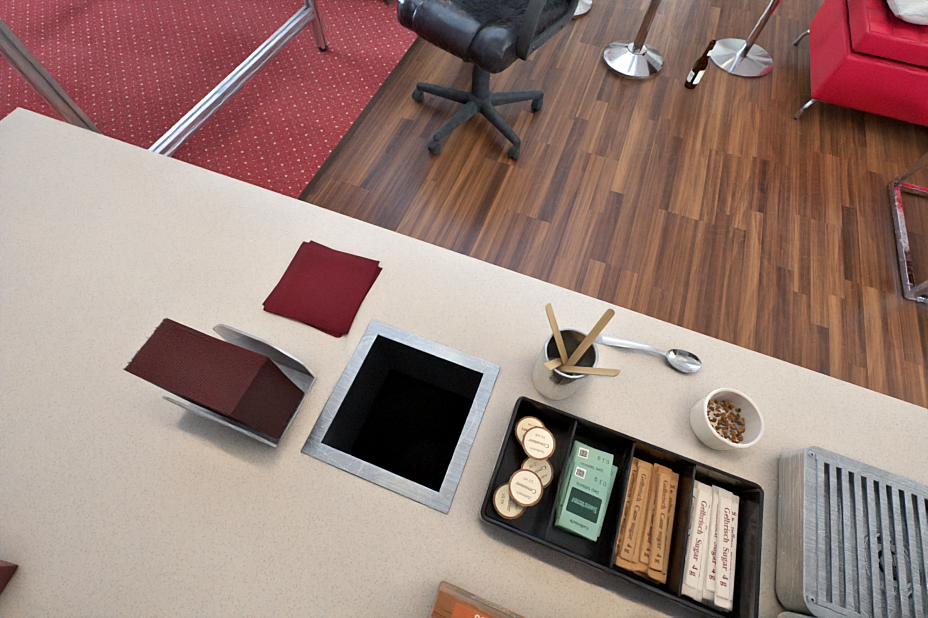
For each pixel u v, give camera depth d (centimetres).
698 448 49.2
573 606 41.9
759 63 230.0
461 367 53.5
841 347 155.1
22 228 60.7
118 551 43.0
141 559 42.7
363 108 207.1
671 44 238.6
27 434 47.9
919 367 152.3
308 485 46.3
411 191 183.6
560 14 161.4
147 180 65.5
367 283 57.5
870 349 155.1
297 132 198.3
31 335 53.3
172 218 62.3
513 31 146.9
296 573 42.5
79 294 56.1
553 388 47.9
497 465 43.0
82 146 68.4
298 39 231.1
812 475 44.0
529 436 44.9
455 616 34.7
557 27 161.7
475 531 44.7
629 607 42.0
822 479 43.7
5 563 41.5
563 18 162.6
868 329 158.9
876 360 153.1
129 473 46.3
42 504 44.7
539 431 45.1
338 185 184.0
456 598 35.3
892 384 149.1
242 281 57.7
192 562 42.7
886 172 197.0
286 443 48.2
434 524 44.9
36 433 48.0
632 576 42.8
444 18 150.1
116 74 213.6
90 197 63.6
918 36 174.1
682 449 49.1
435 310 56.5
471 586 42.4
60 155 67.3
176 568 42.4
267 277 58.1
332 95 210.9
